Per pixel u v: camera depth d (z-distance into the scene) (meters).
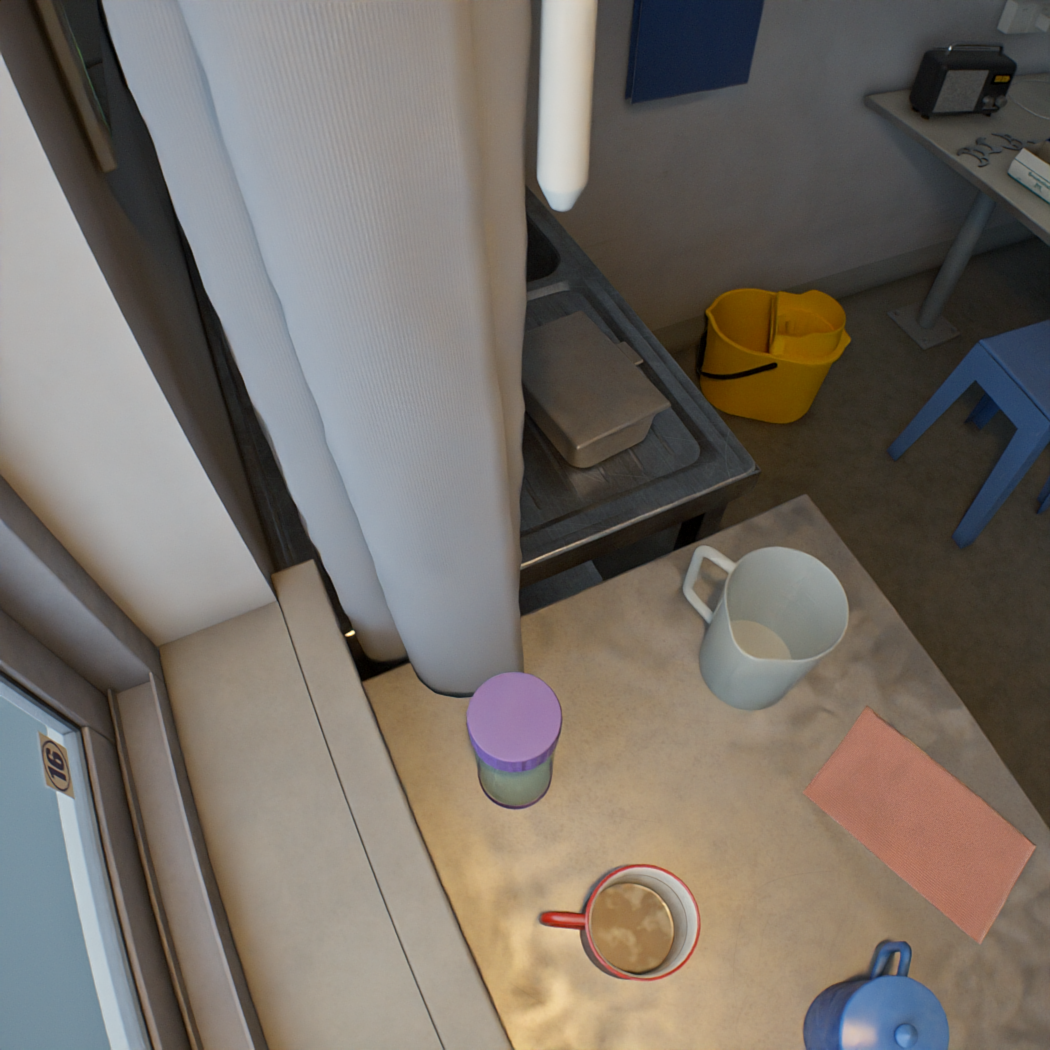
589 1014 0.582
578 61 0.254
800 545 0.835
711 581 0.812
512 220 0.356
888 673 0.747
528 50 0.291
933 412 1.789
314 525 0.538
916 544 1.816
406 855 0.549
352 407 0.361
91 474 0.466
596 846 0.662
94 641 0.536
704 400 0.955
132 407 0.441
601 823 0.674
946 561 1.787
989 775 0.681
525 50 0.288
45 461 0.441
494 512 0.485
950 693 0.731
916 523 1.851
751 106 1.580
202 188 0.309
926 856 0.640
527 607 1.519
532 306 1.068
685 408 0.950
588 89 0.266
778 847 0.655
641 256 1.824
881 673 0.747
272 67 0.218
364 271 0.294
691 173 1.673
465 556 0.510
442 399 0.376
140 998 0.427
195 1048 0.445
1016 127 1.619
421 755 0.712
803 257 2.091
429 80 0.244
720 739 0.715
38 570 0.454
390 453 0.394
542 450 0.923
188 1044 0.449
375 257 0.291
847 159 1.837
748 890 0.635
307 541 0.847
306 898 0.531
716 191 1.749
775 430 2.024
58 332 0.380
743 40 1.337
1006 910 0.608
